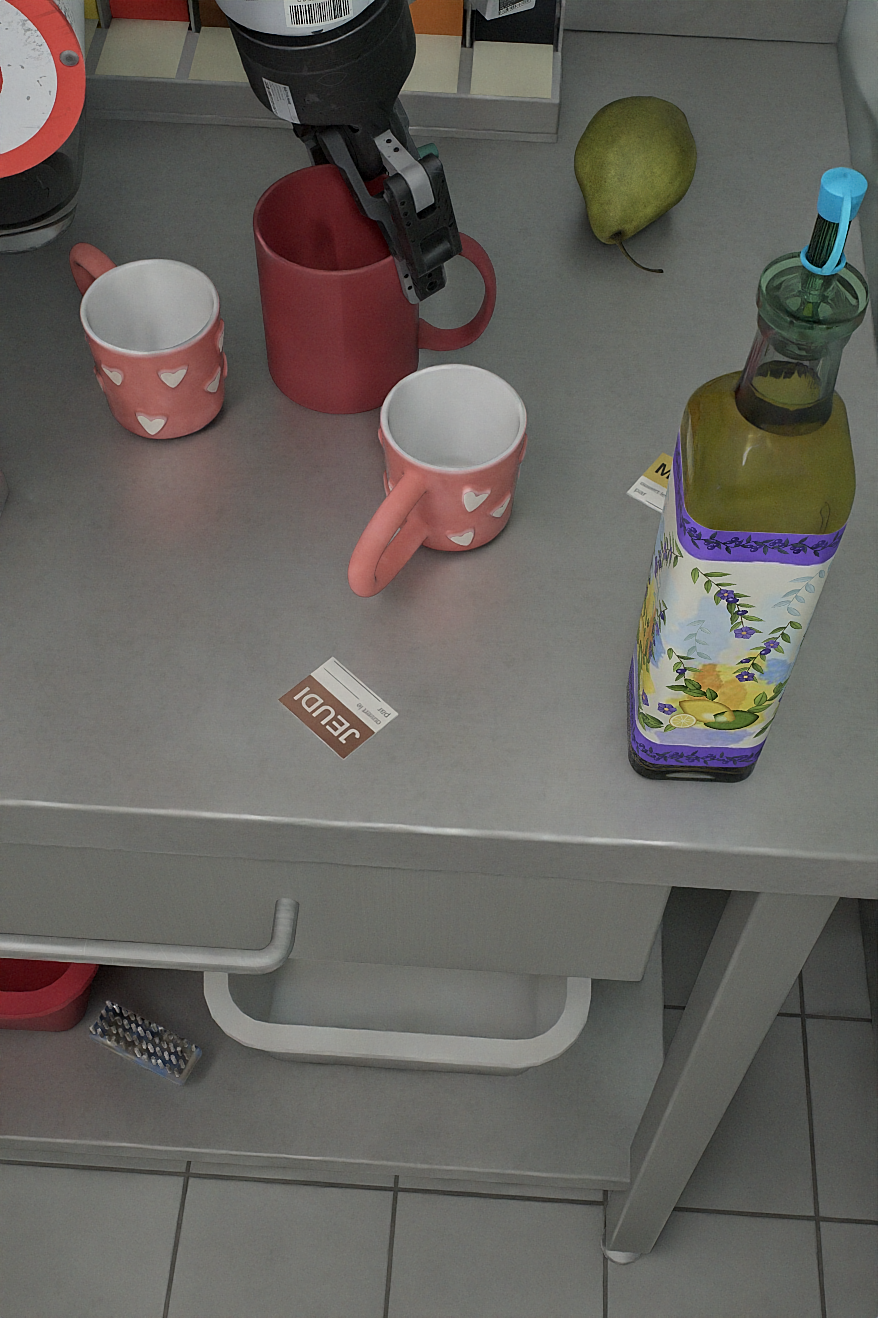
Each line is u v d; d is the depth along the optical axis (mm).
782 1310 1402
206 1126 1249
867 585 744
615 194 851
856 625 730
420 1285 1409
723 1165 1475
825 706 704
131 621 725
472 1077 1276
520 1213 1447
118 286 770
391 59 637
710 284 861
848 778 683
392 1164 1235
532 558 750
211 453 785
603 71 970
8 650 715
